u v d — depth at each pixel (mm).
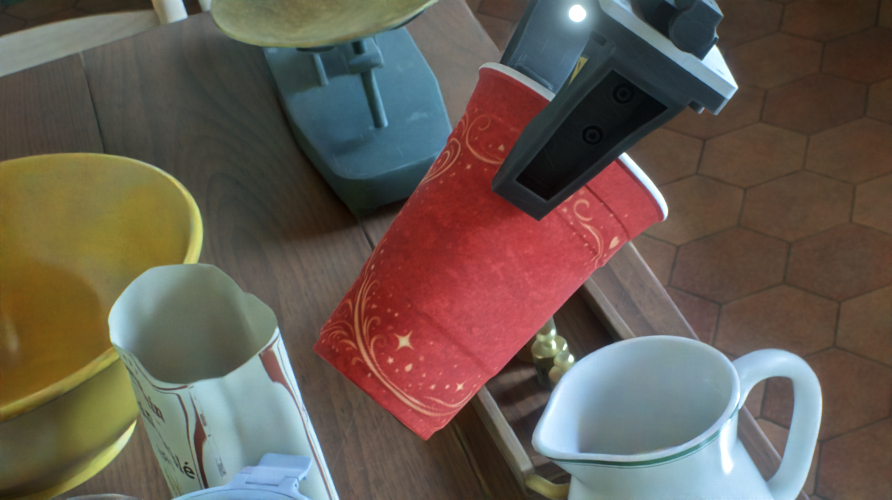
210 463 967
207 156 1495
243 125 1525
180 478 995
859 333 2373
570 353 1188
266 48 1540
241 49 1636
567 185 557
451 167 589
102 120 1578
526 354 1183
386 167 1351
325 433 1180
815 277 2484
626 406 941
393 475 1135
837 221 2577
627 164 578
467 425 1160
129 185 1244
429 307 577
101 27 2061
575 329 1207
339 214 1387
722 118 2850
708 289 2507
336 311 596
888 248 2506
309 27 1323
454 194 583
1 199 1278
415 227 586
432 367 581
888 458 2178
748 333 2415
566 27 647
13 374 1274
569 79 542
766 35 3030
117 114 1582
